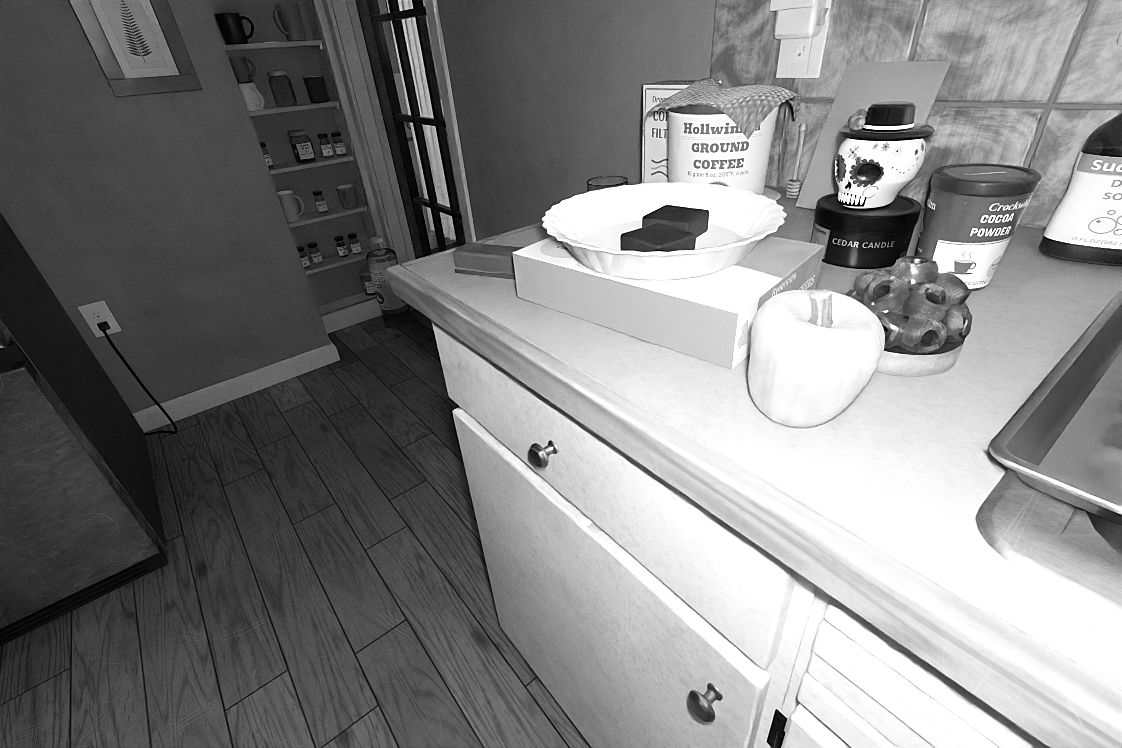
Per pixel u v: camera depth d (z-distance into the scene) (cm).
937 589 27.0
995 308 51.0
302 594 135.7
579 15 112.8
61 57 153.1
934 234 53.2
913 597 26.8
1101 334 41.3
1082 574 26.8
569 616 75.4
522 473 68.8
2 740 112.0
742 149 68.5
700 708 49.1
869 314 34.2
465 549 144.0
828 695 38.9
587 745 102.8
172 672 121.1
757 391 37.7
